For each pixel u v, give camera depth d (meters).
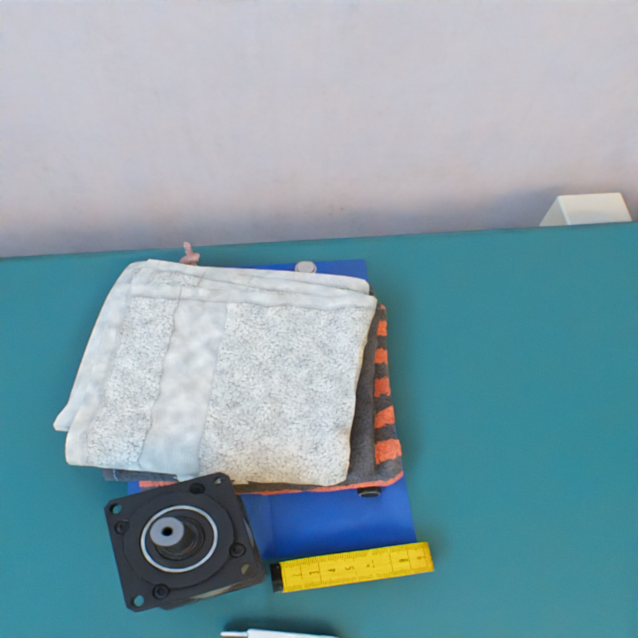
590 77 0.566
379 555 0.383
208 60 0.509
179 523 0.288
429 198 0.719
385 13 0.483
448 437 0.443
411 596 0.395
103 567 0.396
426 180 0.687
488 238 0.521
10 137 0.569
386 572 0.379
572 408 0.456
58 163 0.607
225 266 0.500
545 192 0.730
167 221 0.714
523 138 0.636
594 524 0.419
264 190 0.677
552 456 0.439
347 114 0.581
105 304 0.444
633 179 0.722
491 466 0.434
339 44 0.506
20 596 0.387
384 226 0.766
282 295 0.435
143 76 0.518
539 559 0.408
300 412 0.395
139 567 0.308
